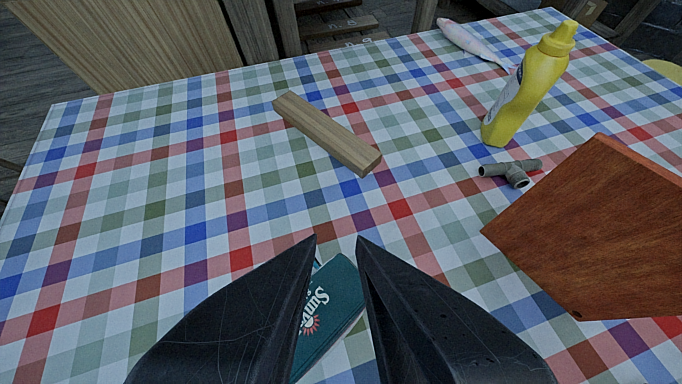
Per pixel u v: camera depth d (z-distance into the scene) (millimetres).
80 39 719
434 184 413
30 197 410
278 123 493
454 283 331
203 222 382
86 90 1833
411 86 547
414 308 59
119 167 440
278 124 491
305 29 1237
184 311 317
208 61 880
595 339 296
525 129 475
